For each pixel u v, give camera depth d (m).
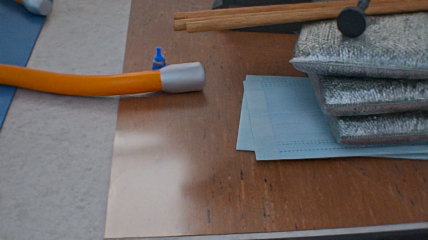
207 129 0.414
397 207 0.345
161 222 0.336
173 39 0.534
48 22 0.570
